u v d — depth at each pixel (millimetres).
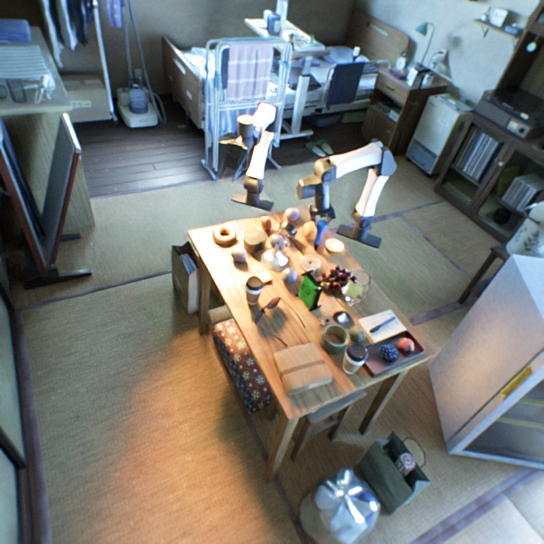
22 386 1940
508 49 3126
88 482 1700
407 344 1436
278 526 1669
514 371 1555
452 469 1913
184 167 3351
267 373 1337
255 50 2803
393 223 3163
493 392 1662
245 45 2748
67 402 1912
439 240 3080
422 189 3546
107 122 3682
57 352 2079
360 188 3452
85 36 3001
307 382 1295
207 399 1995
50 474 1705
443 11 3508
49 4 2939
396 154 3884
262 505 1713
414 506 1784
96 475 1720
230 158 1482
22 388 1934
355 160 1520
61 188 2072
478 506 1818
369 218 1768
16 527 1536
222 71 2885
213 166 3336
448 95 3475
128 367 2064
